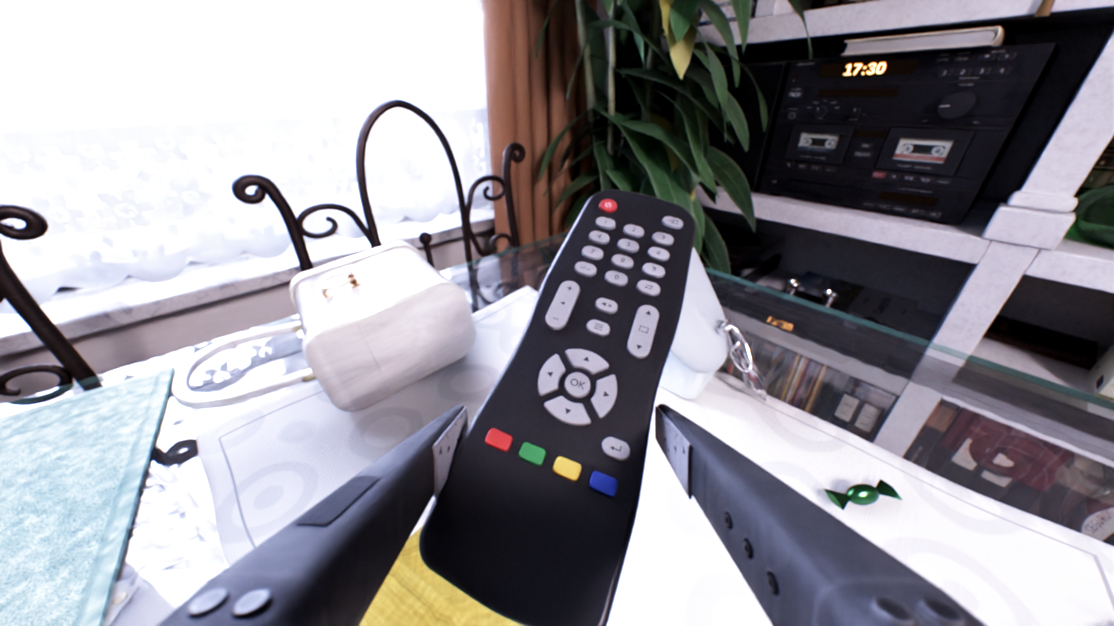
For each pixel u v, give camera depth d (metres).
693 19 0.605
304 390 0.383
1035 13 0.542
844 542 0.067
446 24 0.775
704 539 0.248
